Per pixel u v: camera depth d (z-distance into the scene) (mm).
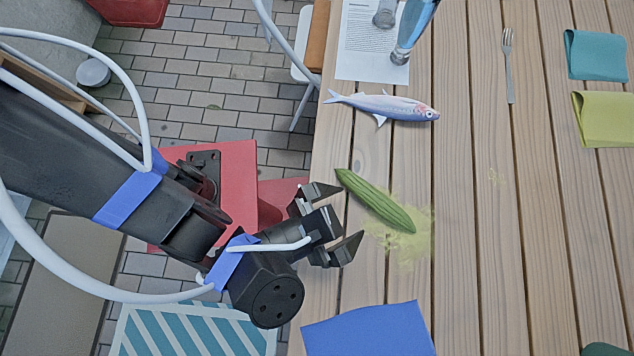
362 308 426
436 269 442
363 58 551
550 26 569
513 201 470
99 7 1358
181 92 1376
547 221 461
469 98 538
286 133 1309
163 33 1476
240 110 1345
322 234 281
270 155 1280
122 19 1431
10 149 164
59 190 187
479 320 430
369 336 416
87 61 1361
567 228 459
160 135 1313
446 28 570
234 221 494
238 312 1094
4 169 165
